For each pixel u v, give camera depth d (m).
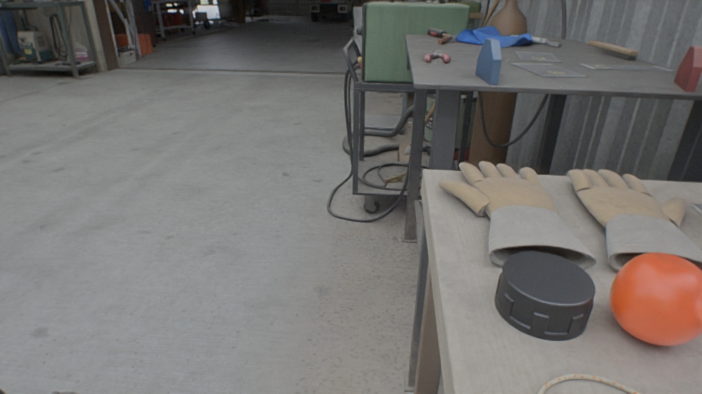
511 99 1.871
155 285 1.571
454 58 1.049
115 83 4.793
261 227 1.964
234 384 1.185
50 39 5.350
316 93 4.435
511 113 1.909
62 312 1.429
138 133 3.177
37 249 1.767
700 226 0.470
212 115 3.638
